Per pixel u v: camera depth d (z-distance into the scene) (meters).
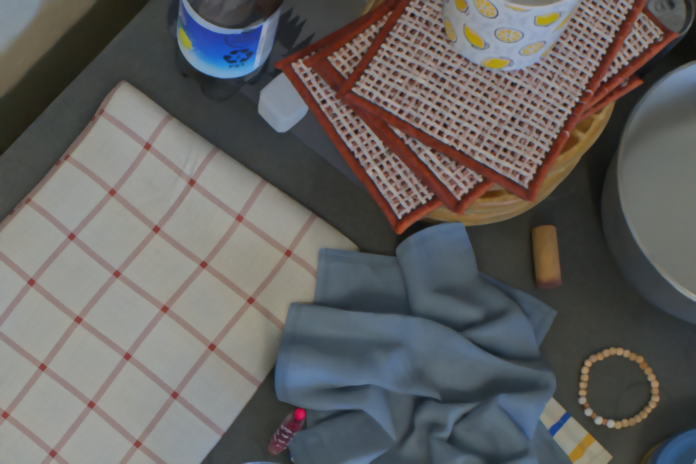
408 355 0.896
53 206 0.939
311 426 0.910
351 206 0.942
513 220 0.937
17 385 0.918
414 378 0.891
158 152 0.939
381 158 0.827
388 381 0.884
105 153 0.947
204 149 0.936
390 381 0.884
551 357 0.917
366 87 0.816
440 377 0.901
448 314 0.903
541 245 0.916
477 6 0.750
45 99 1.135
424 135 0.806
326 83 0.839
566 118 0.799
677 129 0.931
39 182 0.946
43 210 0.939
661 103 0.894
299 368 0.891
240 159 0.951
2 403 0.916
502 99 0.805
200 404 0.912
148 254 0.933
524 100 0.806
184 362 0.918
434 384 0.897
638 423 0.907
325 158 0.948
